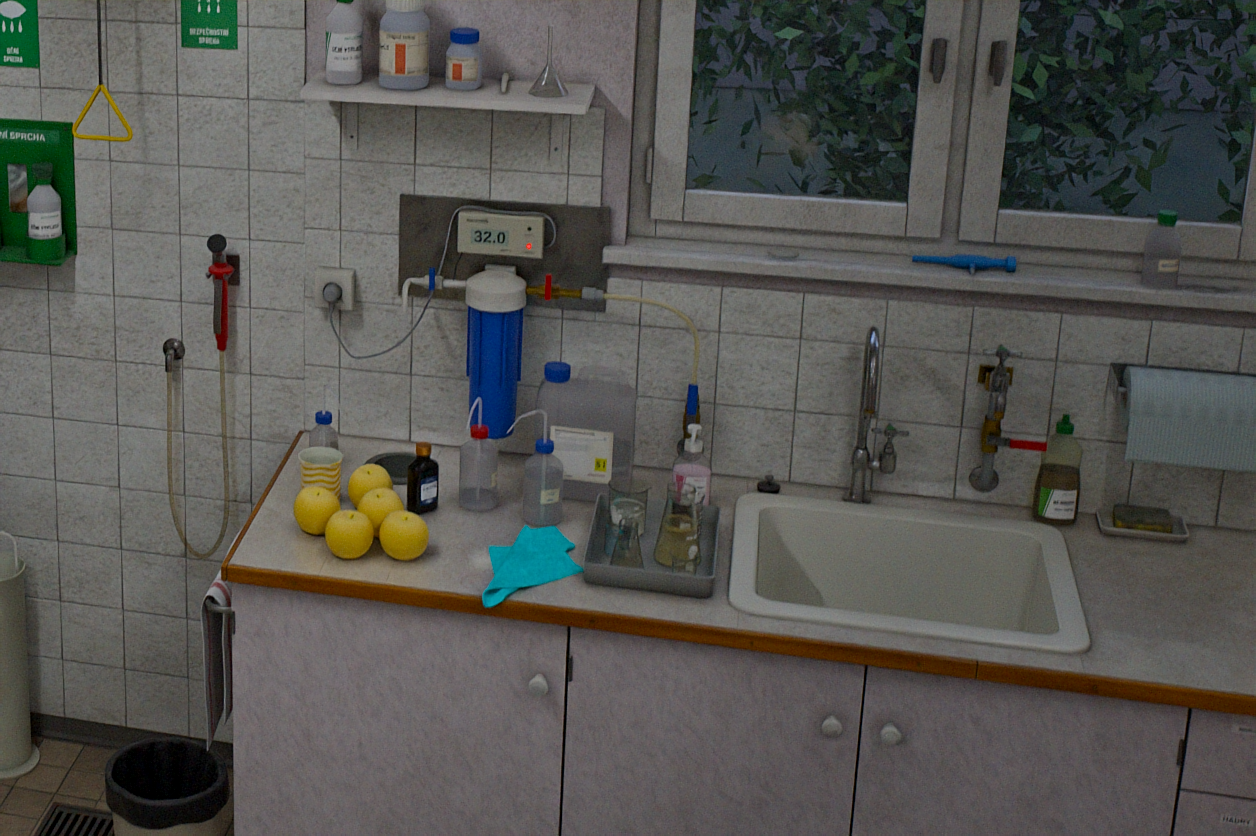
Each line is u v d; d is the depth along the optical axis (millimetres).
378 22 4072
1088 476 3881
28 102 4359
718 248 4012
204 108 4235
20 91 4357
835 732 3500
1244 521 3814
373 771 3851
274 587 3779
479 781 3785
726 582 3684
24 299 4502
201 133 4253
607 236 4036
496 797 3784
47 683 4781
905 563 3907
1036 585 3774
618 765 3685
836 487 4042
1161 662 3381
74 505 4615
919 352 3914
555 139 4012
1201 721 3328
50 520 4647
